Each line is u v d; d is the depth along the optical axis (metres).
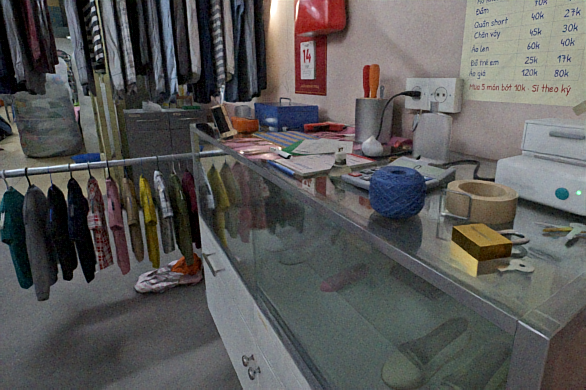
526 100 0.720
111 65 1.317
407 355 0.673
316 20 1.181
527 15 0.696
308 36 1.376
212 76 1.534
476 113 0.825
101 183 3.598
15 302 1.668
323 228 1.181
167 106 3.206
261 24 1.614
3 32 1.181
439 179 0.574
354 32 1.185
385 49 1.065
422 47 0.939
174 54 1.427
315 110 1.326
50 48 1.436
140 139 2.818
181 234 1.695
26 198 1.372
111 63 1.316
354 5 1.166
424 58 0.939
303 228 1.183
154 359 1.346
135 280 1.873
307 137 1.052
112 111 2.698
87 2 1.260
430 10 0.900
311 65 1.438
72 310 1.620
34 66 1.238
